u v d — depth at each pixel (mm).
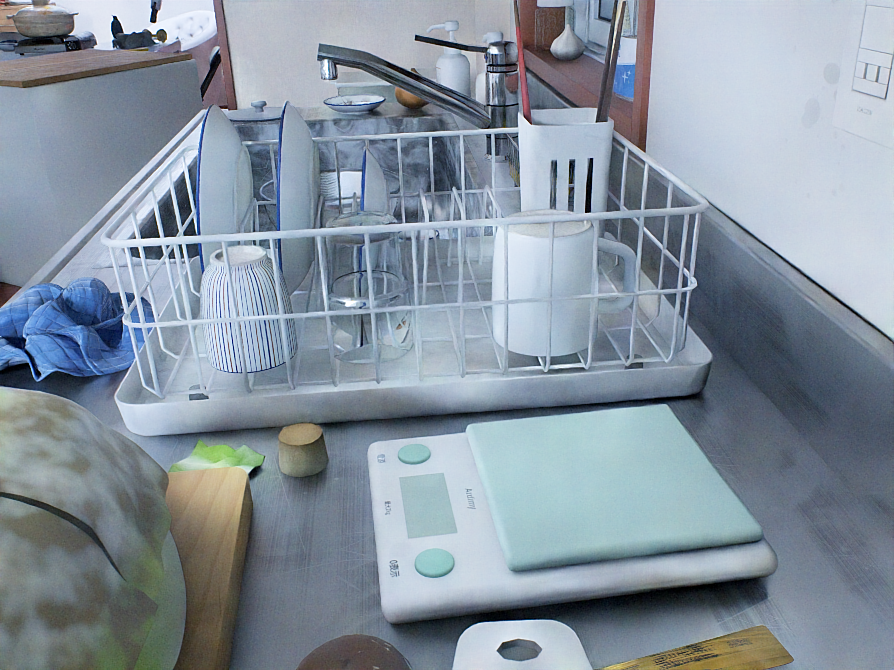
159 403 562
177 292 754
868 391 470
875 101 469
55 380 659
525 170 765
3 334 665
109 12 6279
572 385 585
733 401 595
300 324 734
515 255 600
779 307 572
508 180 1165
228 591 402
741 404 591
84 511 331
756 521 427
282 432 535
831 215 527
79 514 327
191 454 549
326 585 437
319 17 2321
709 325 701
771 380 591
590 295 571
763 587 425
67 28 4353
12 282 3262
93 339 665
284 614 419
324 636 405
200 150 637
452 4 2338
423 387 575
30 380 660
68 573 309
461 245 547
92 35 4514
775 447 541
